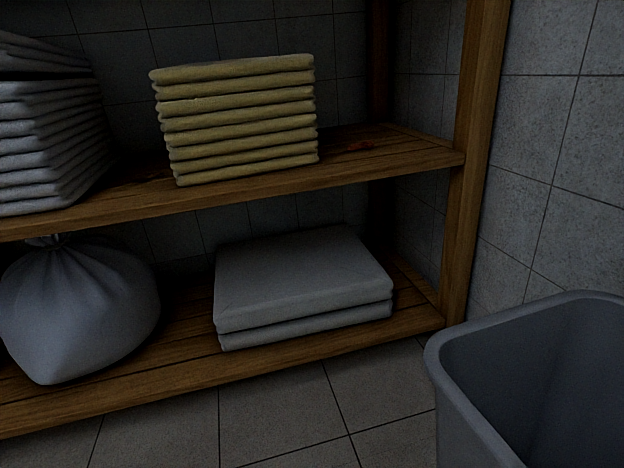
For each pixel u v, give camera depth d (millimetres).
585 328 446
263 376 821
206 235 1054
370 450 642
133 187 622
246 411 741
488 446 283
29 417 659
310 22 877
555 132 502
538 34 501
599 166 451
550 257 550
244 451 663
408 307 846
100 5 769
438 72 739
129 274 756
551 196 528
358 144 705
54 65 580
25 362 677
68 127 606
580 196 483
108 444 702
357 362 832
